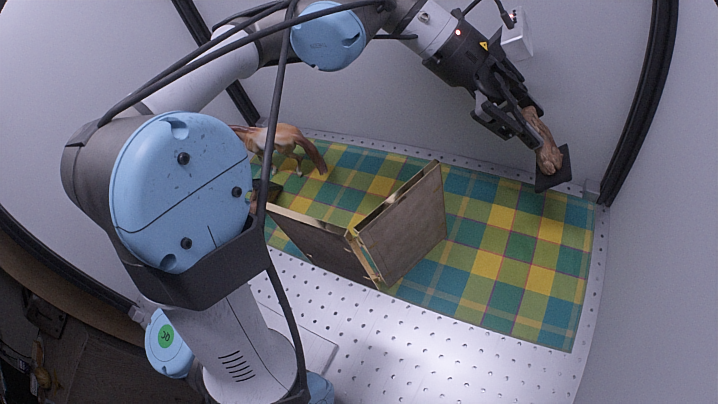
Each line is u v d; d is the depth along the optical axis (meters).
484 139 0.524
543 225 0.467
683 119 0.185
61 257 0.415
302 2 0.244
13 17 0.152
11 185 0.291
